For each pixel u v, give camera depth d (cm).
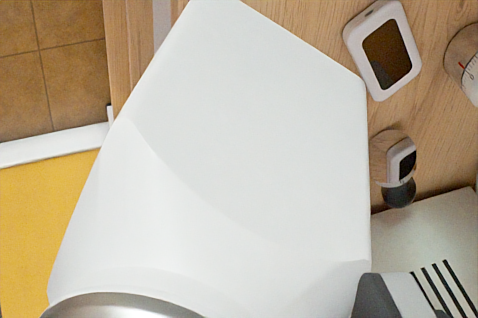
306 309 7.8
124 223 7.5
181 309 6.6
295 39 12.5
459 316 58.2
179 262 7.3
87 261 7.6
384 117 59.1
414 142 63.8
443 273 62.0
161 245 7.3
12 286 120.8
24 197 138.3
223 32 11.1
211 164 8.2
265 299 7.4
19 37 132.1
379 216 67.3
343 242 8.4
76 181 143.1
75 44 138.9
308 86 11.3
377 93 54.1
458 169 70.9
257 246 7.6
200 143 8.4
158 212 7.5
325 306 8.0
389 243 64.6
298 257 7.8
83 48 140.4
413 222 66.9
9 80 138.4
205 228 7.4
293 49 12.1
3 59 134.1
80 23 135.7
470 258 63.6
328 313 8.1
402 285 7.7
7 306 117.3
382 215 67.4
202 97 9.2
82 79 146.1
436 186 71.6
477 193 72.1
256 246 7.6
